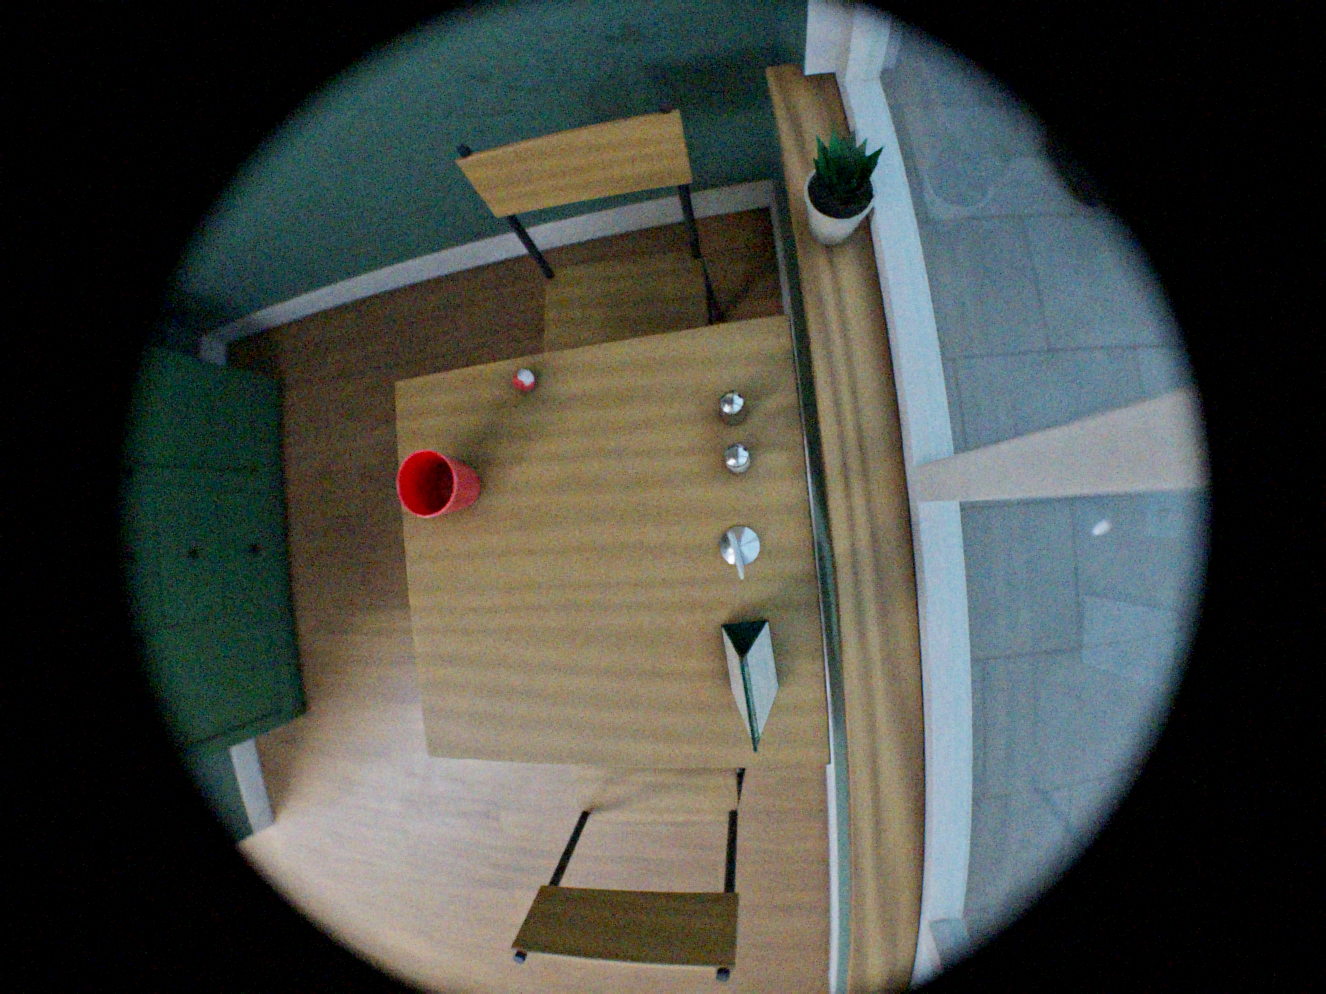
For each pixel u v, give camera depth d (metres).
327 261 1.455
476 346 1.623
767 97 1.009
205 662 1.366
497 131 1.042
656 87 0.964
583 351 0.769
